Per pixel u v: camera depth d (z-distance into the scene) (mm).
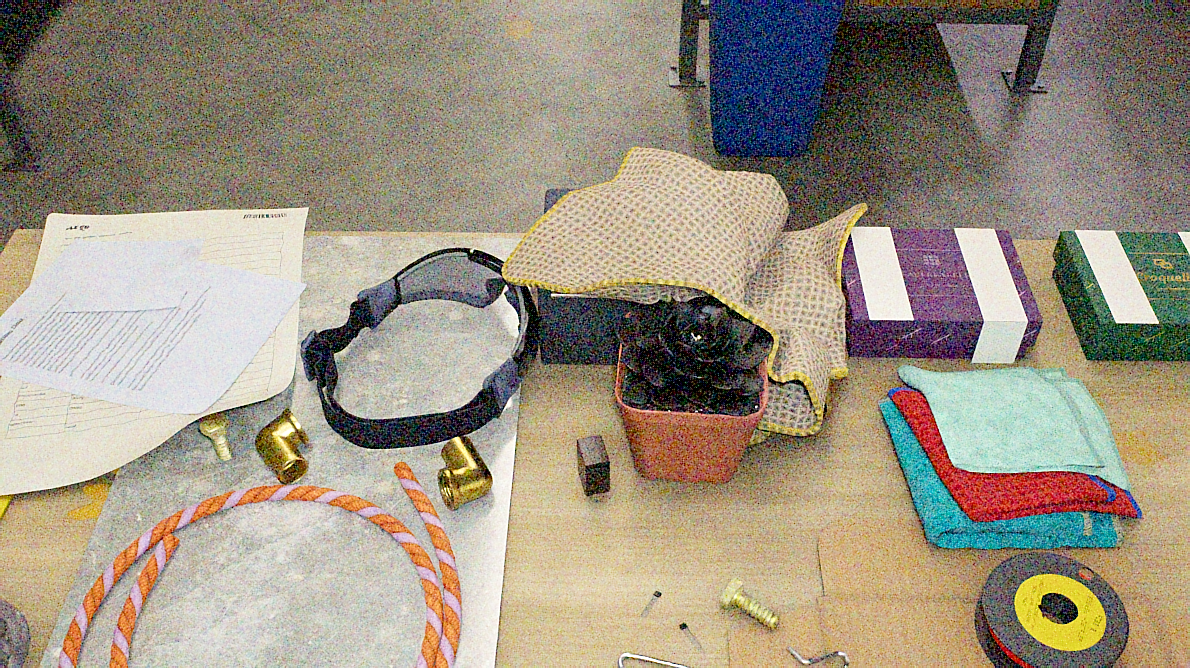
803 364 694
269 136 2516
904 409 734
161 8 2954
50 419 765
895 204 2326
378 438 725
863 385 786
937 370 796
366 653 633
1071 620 646
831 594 662
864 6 2525
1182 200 2336
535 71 2707
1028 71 2625
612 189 803
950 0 2507
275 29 2865
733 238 784
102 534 692
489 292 831
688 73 2654
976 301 788
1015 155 2452
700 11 2544
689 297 725
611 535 696
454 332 820
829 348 785
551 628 649
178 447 743
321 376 764
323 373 765
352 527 696
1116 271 810
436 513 694
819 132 2516
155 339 816
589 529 699
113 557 680
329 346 765
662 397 661
